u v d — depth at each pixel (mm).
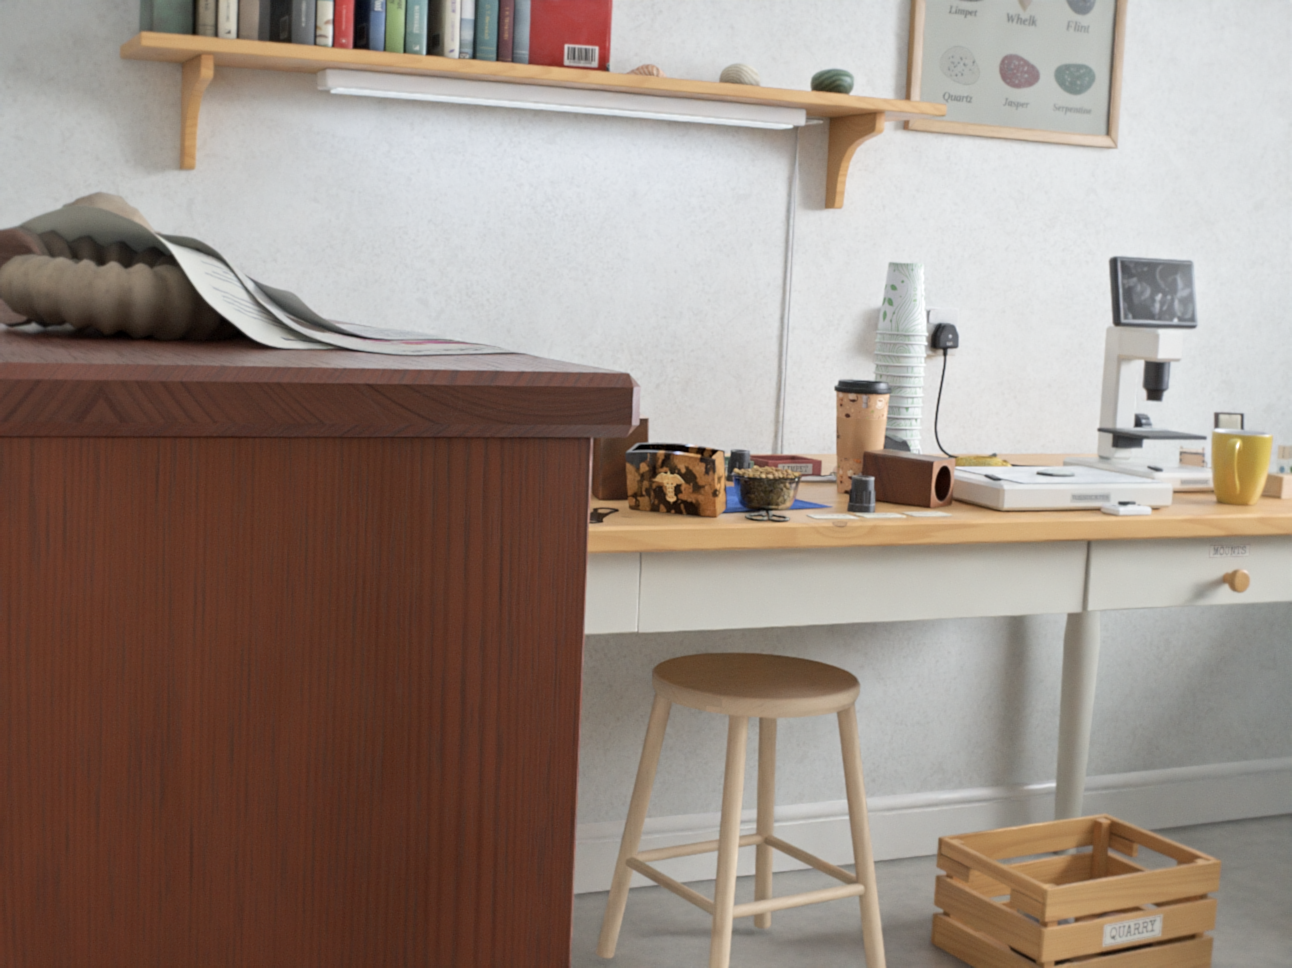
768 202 3089
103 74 2621
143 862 627
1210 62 3434
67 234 821
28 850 611
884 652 3305
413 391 633
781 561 2316
